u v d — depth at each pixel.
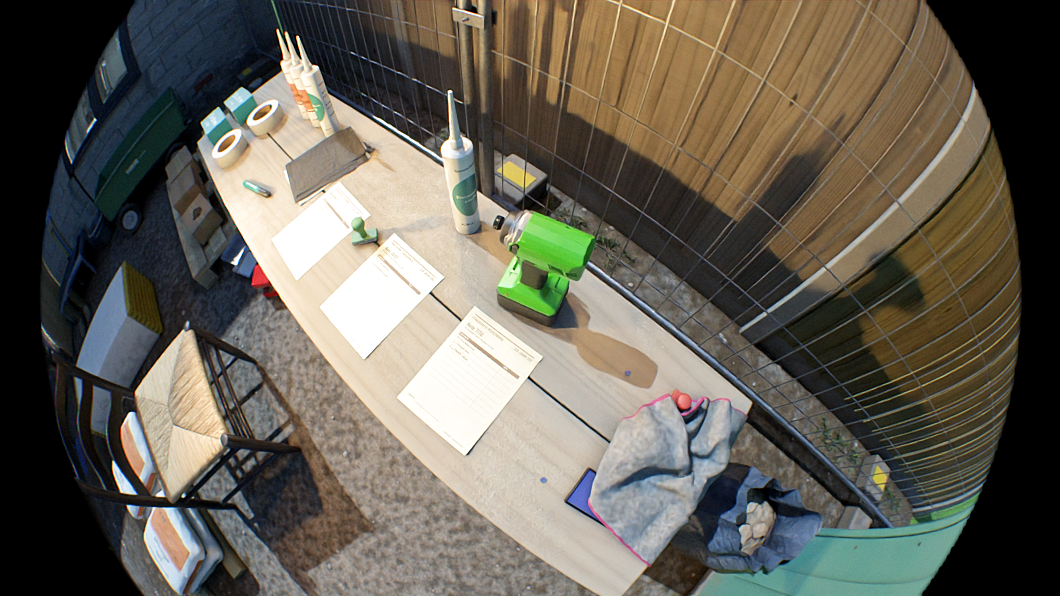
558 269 0.481
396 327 0.642
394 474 1.189
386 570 1.025
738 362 1.426
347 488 1.145
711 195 1.137
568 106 1.272
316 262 0.686
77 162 0.774
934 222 0.502
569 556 0.498
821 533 0.673
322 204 0.744
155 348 1.248
